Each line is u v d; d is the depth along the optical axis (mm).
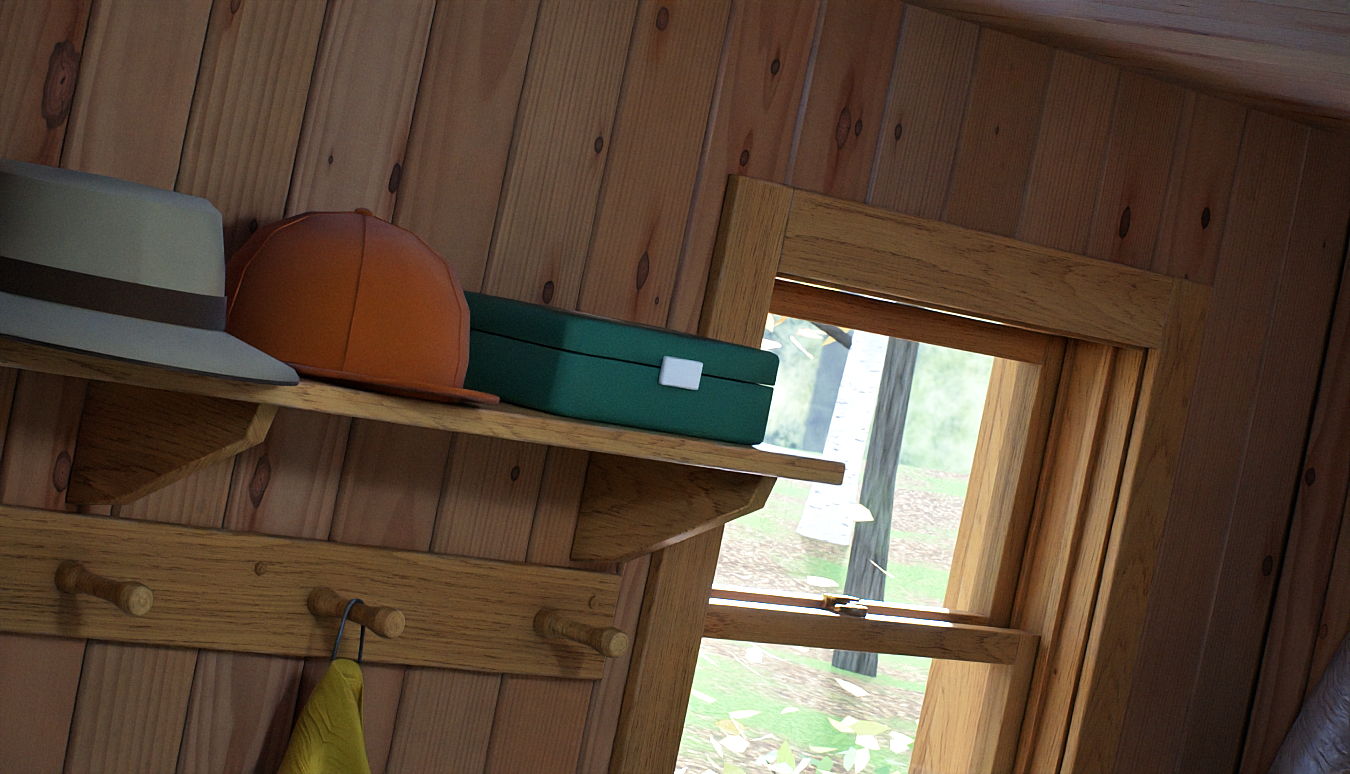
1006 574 3709
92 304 2409
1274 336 3830
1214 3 2732
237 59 2777
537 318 2841
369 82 2877
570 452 3106
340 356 2632
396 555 2955
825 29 3249
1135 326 3623
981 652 3633
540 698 3129
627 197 3105
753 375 2952
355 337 2633
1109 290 3583
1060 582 3687
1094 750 3692
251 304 2657
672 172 3139
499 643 3055
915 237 3358
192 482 2814
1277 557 3903
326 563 2902
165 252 2437
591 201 3075
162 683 2825
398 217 2924
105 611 2748
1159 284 3640
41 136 2657
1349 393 3875
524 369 2844
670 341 2883
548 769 3150
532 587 3072
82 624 2734
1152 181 3632
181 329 2442
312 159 2848
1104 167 3574
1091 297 3563
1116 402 3680
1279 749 3881
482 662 3044
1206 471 3780
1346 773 3606
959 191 3418
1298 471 3938
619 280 3114
